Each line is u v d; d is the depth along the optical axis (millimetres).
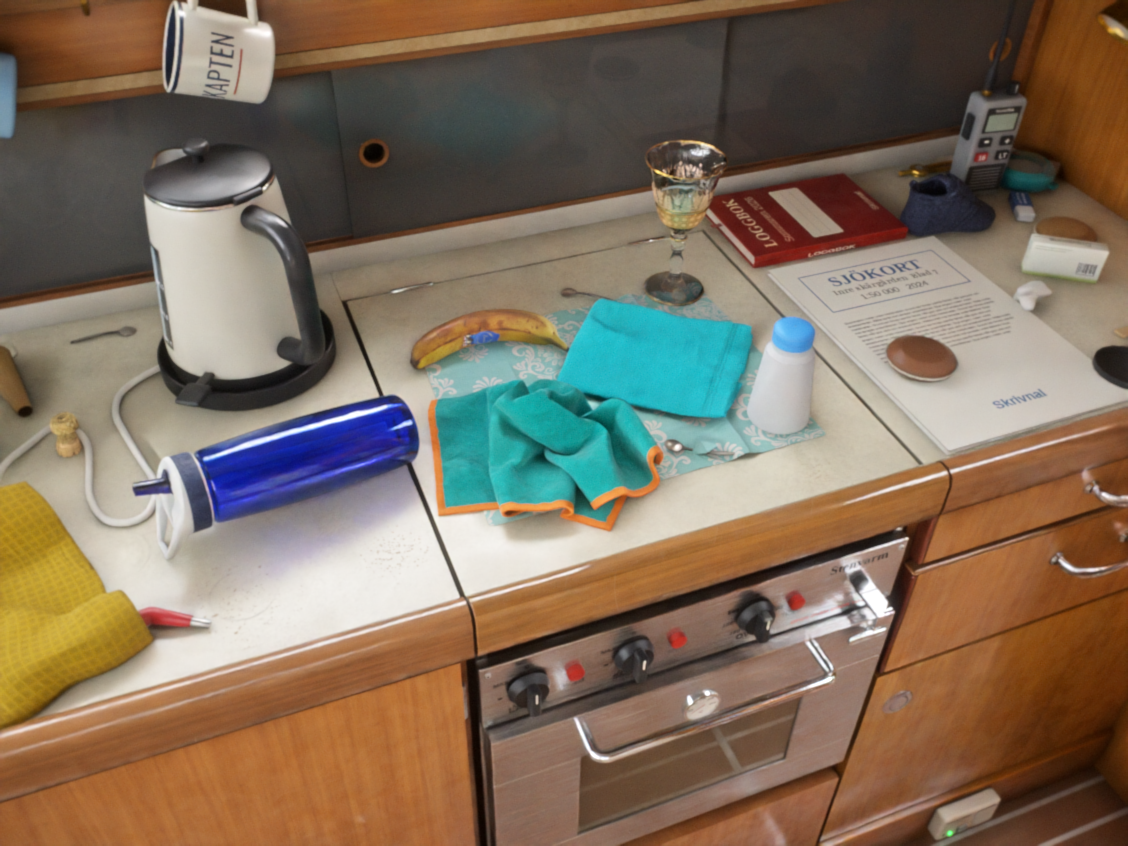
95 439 1015
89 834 851
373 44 1094
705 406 1044
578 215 1323
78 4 962
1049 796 1615
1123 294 1230
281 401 1057
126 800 841
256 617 855
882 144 1435
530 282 1232
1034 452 997
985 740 1440
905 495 957
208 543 915
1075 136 1407
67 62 997
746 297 1215
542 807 1077
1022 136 1495
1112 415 1032
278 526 932
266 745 863
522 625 865
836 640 1085
